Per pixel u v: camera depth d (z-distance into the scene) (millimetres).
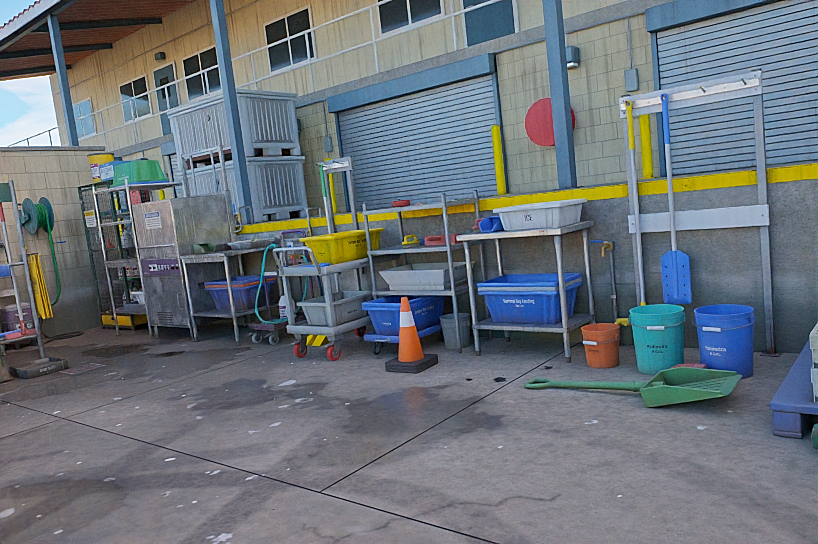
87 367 5835
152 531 2493
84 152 8308
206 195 7033
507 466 2708
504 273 4968
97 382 5177
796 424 2643
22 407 4652
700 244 4037
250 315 7097
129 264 7052
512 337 5015
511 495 2447
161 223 6495
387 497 2550
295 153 10508
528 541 2115
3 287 7555
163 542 2395
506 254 4930
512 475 2617
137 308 7286
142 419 4005
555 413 3270
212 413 3960
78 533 2550
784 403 2657
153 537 2444
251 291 6250
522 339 4957
